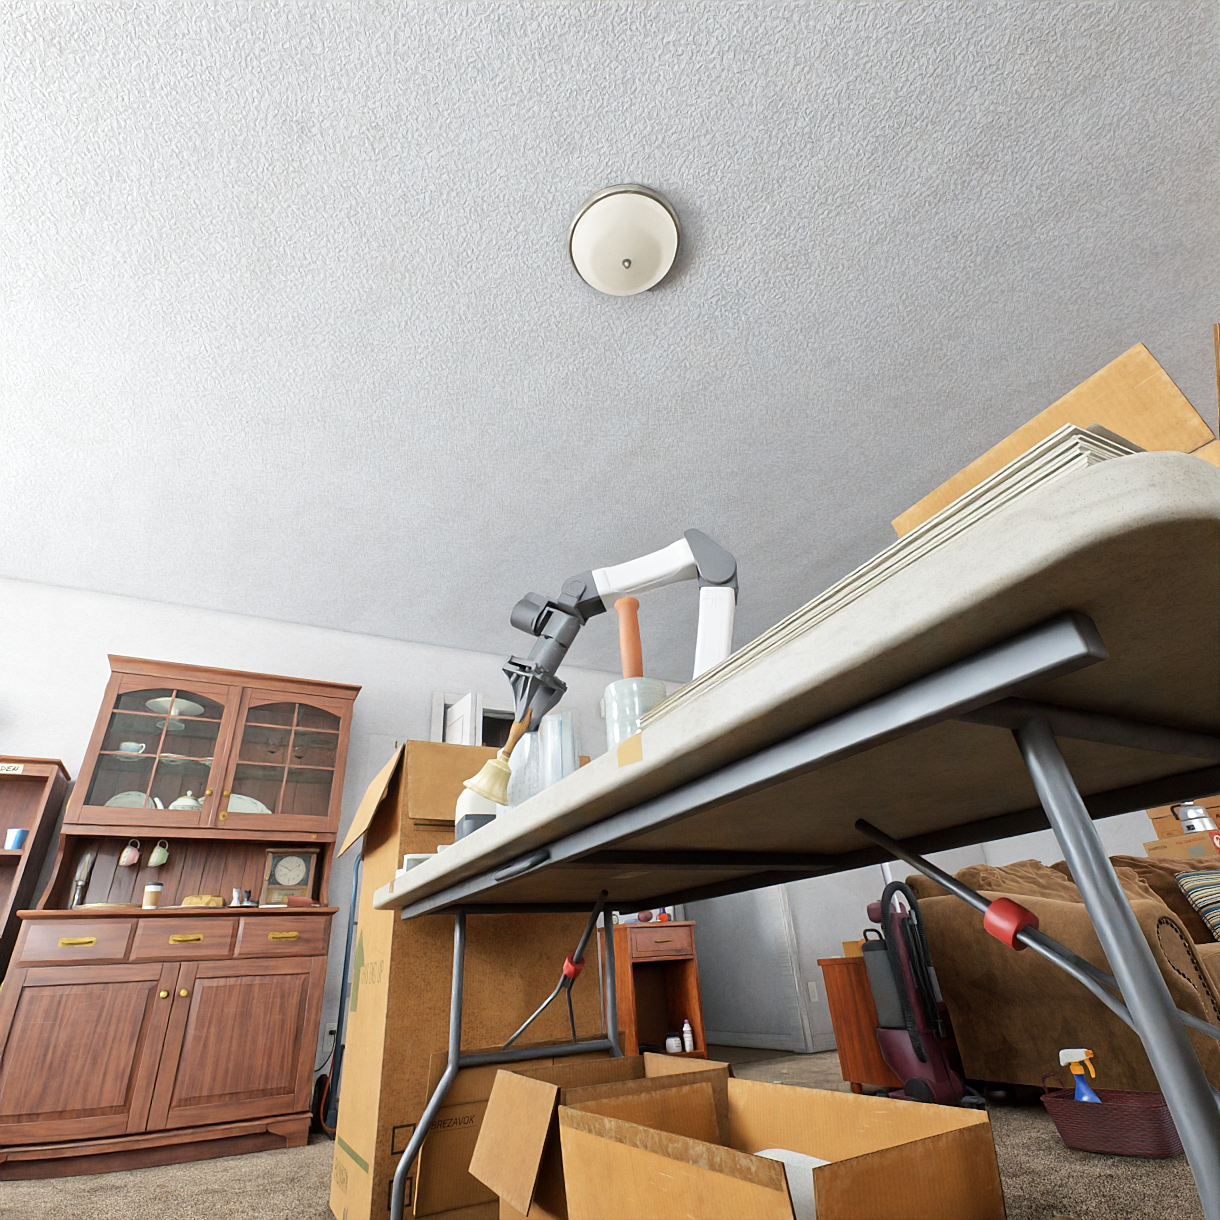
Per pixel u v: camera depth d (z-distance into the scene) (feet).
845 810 2.921
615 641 14.475
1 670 10.419
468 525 10.519
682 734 1.988
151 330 7.122
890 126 5.800
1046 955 2.079
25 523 9.814
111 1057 7.953
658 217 6.192
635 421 8.756
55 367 7.458
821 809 2.866
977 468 2.900
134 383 7.717
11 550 10.369
